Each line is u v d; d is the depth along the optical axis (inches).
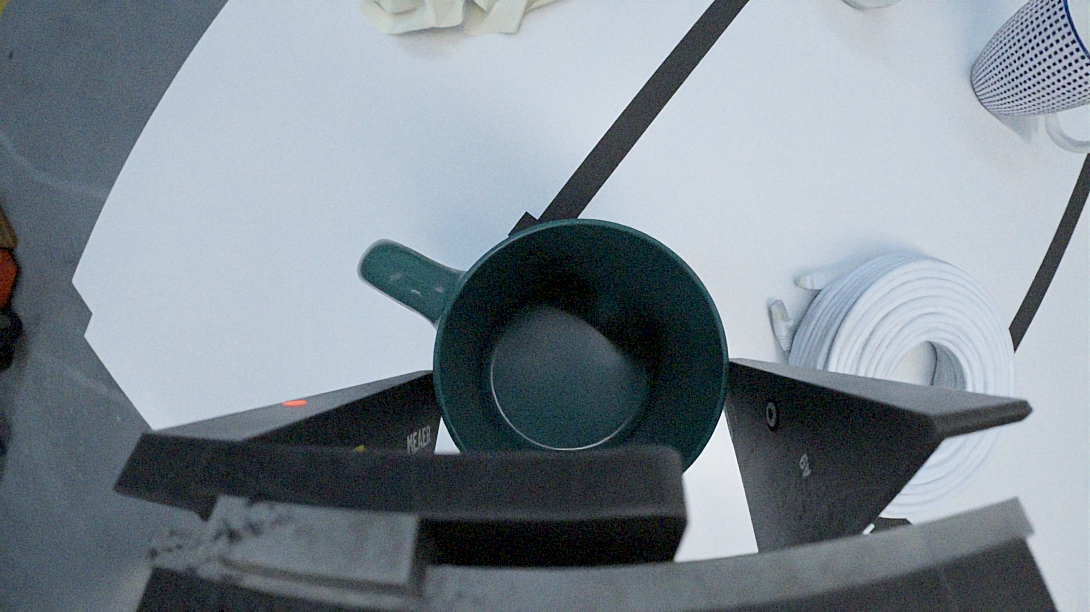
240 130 13.40
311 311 13.19
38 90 49.45
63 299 48.55
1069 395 11.17
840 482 2.77
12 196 49.95
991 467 11.50
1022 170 11.31
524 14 12.47
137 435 47.37
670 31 12.27
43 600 51.03
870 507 2.38
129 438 47.53
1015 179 11.34
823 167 11.97
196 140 13.56
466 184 12.78
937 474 9.68
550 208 12.58
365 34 13.01
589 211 12.51
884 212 11.82
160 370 13.77
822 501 3.00
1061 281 11.20
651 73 12.33
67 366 48.61
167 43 46.67
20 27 50.42
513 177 12.67
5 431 50.74
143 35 47.13
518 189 12.66
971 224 11.54
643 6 12.32
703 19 12.17
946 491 9.72
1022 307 11.37
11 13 50.89
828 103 11.92
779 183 12.08
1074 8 7.84
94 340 14.24
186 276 13.61
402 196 12.93
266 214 13.31
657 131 12.34
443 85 12.81
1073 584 11.03
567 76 12.52
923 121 11.64
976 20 11.34
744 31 12.09
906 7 11.59
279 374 13.32
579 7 12.47
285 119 13.24
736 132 12.16
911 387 2.68
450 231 12.82
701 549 12.34
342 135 13.08
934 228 11.67
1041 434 11.30
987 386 9.49
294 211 13.22
